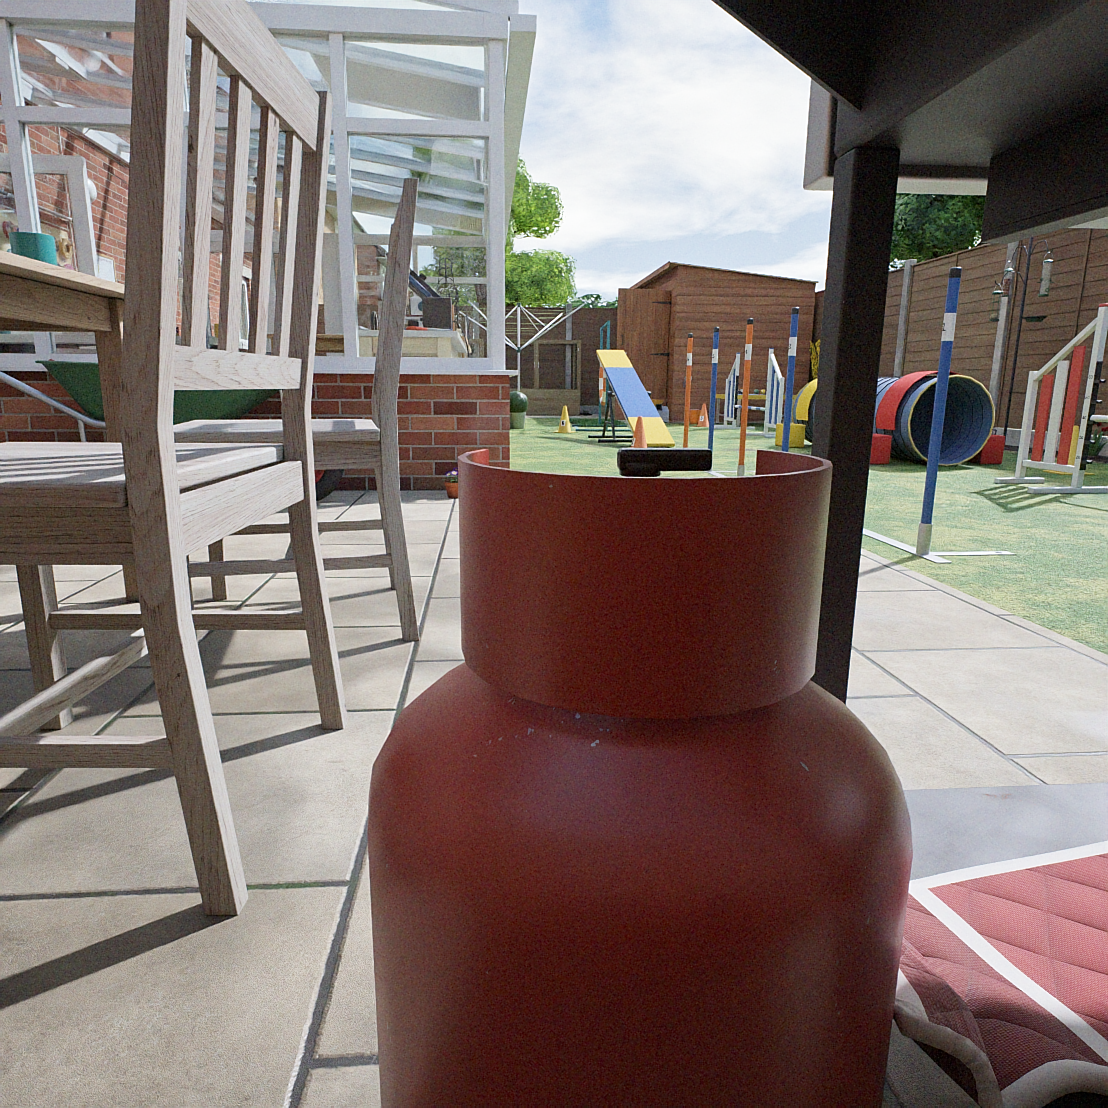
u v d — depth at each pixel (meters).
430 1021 0.348
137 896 0.797
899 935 0.371
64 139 6.469
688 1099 0.309
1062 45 0.393
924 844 0.633
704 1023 0.302
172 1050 0.613
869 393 0.599
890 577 2.156
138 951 0.720
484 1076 0.332
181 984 0.681
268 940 0.735
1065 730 1.198
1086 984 0.474
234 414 3.303
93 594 1.929
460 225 8.318
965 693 1.341
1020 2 0.383
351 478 3.810
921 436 5.940
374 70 4.347
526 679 0.348
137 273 0.634
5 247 5.629
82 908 0.778
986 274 7.518
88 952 0.718
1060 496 3.798
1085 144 0.492
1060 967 0.489
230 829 0.769
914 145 0.557
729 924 0.299
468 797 0.341
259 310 0.888
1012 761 1.098
